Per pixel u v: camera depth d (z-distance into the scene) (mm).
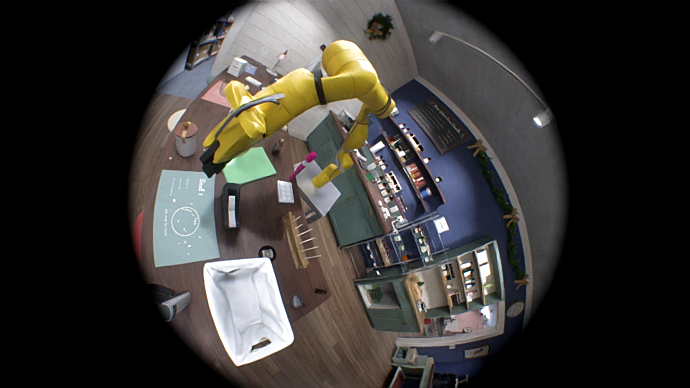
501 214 943
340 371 663
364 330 1307
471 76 588
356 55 108
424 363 908
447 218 1414
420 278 1520
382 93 242
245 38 424
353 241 1638
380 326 1327
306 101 145
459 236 1292
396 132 1861
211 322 113
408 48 991
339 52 105
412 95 1648
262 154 493
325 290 435
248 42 484
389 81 1615
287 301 302
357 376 688
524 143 433
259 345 467
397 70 1406
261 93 117
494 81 388
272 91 118
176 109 457
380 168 1873
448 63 714
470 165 1224
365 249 2140
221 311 112
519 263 655
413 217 1701
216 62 460
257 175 437
